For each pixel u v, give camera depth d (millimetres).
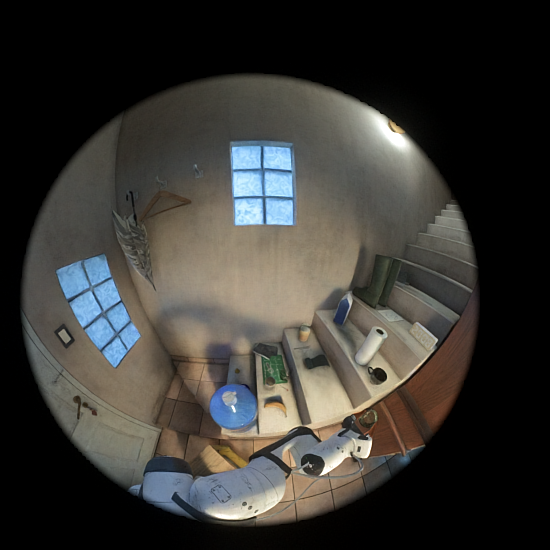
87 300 436
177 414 884
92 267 462
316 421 417
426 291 429
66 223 207
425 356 246
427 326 330
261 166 553
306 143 407
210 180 551
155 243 719
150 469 69
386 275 529
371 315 631
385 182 440
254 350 1083
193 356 1301
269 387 709
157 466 80
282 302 964
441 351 194
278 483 89
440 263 344
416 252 567
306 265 823
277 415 589
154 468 73
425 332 290
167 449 605
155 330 1115
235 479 88
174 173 499
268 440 792
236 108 265
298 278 870
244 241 748
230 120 325
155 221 645
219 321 1047
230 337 1139
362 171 445
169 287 888
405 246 675
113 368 553
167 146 382
